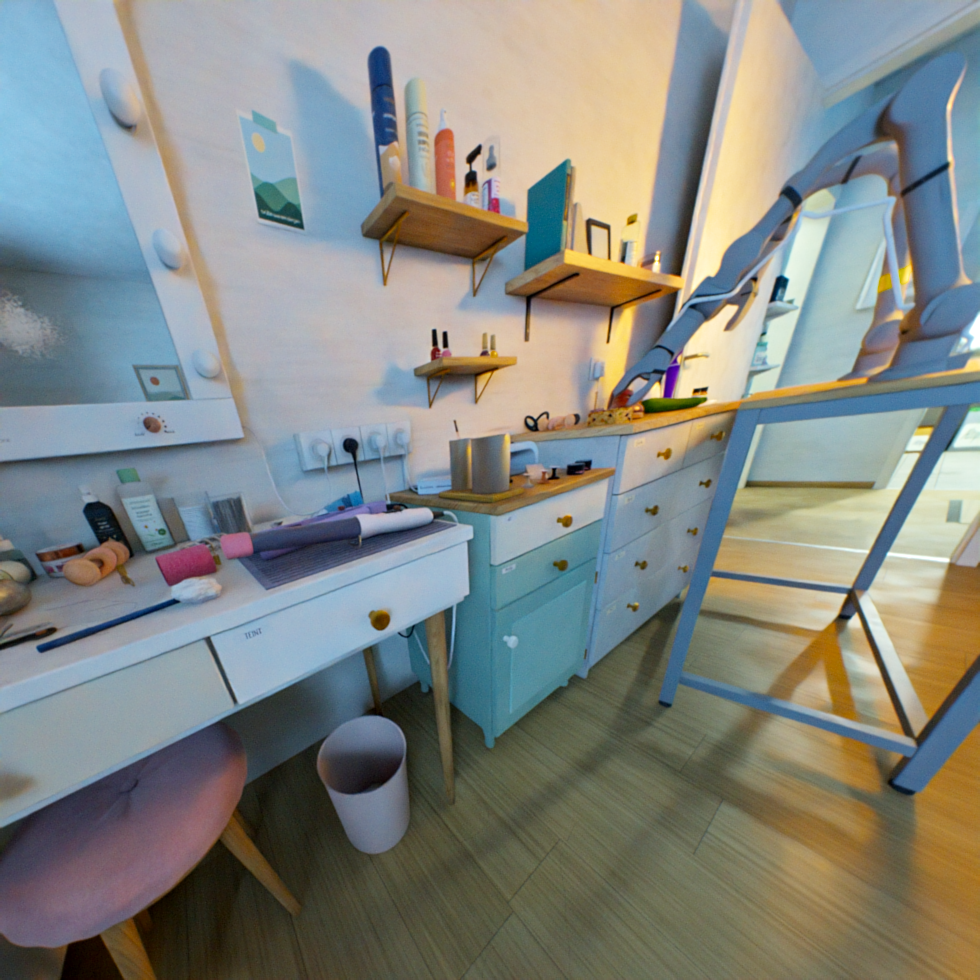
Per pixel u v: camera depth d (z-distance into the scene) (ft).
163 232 1.764
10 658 1.072
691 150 4.577
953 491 8.101
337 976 2.069
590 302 4.185
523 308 3.682
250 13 1.965
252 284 2.284
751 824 2.515
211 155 2.019
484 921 2.205
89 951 2.345
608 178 3.867
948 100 1.891
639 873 2.331
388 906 2.336
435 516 1.888
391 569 1.601
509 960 2.037
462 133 2.808
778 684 3.636
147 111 1.843
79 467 2.052
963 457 10.561
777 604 4.938
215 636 1.220
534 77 3.035
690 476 3.994
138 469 2.208
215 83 1.956
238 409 2.430
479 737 3.486
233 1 1.919
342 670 3.636
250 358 2.388
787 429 9.876
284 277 2.375
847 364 8.772
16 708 0.969
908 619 4.314
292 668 1.439
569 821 2.672
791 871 2.256
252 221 2.199
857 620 4.412
